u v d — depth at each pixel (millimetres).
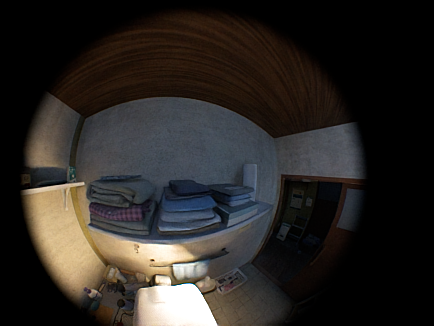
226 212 255
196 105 448
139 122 362
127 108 312
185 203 235
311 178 270
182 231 216
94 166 279
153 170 416
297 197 1001
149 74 149
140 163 392
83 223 197
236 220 255
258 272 551
